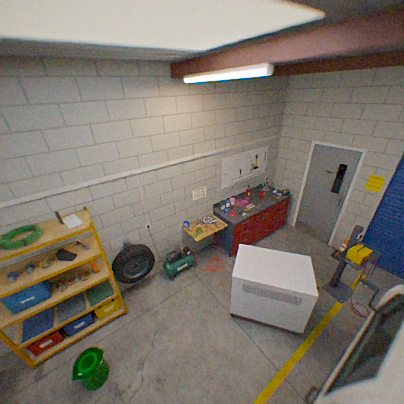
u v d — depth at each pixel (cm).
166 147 282.6
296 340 263.4
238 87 314.9
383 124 287.6
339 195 368.4
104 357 255.3
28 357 237.7
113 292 277.0
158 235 337.6
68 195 233.1
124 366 246.0
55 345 259.1
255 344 261.2
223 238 395.5
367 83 287.5
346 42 103.9
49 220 230.0
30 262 222.5
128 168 262.3
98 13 84.5
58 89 192.0
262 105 361.7
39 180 211.4
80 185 233.7
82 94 204.2
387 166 299.1
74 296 274.0
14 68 170.5
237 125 345.1
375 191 321.4
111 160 246.1
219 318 292.7
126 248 297.2
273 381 227.7
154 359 251.2
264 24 109.9
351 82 301.7
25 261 229.0
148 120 253.3
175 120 274.7
